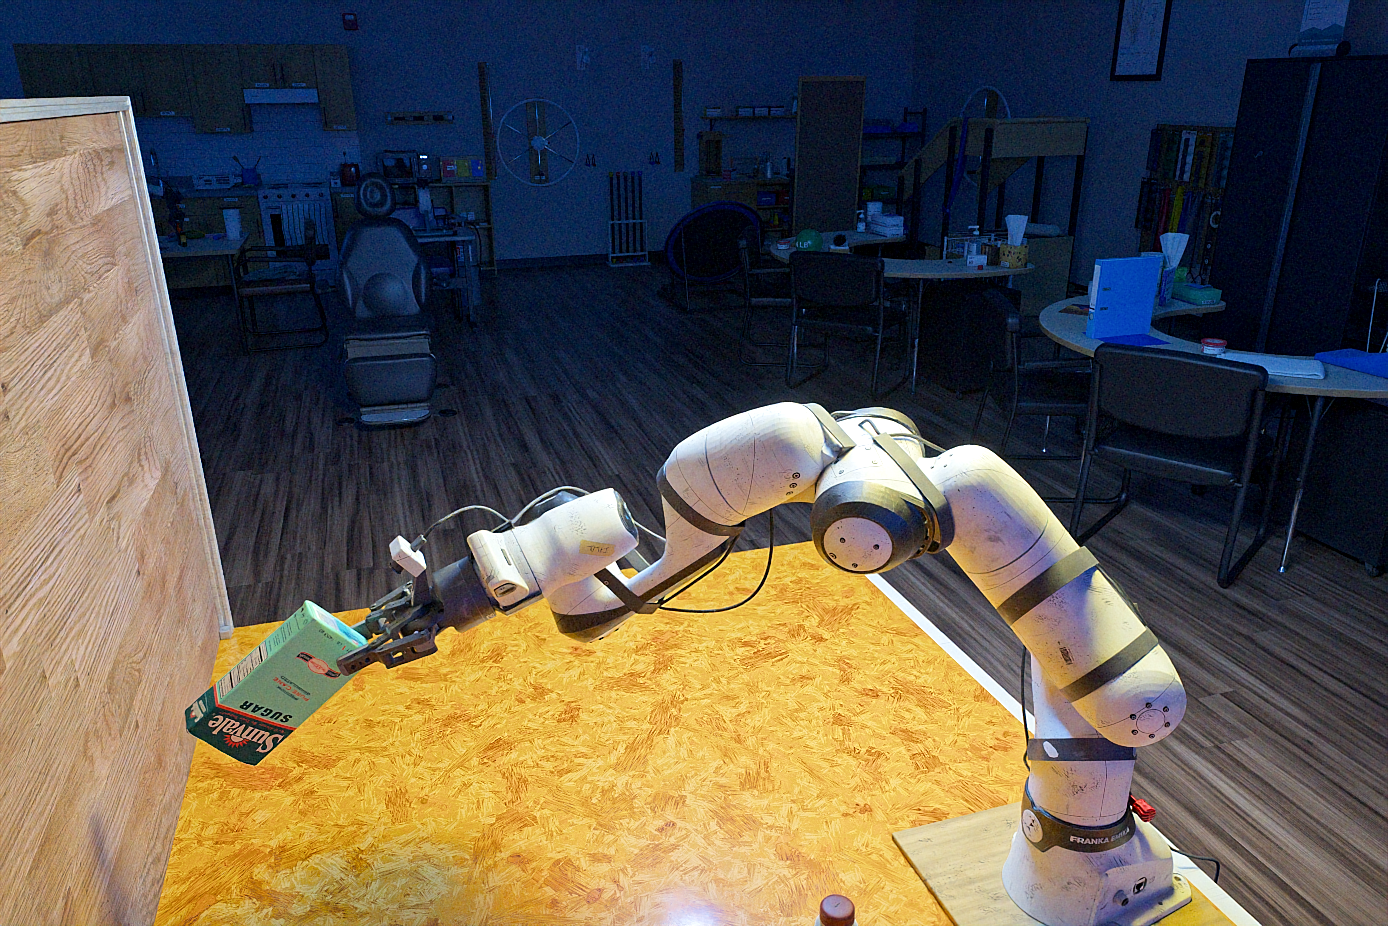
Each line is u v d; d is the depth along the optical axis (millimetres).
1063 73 8535
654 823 1365
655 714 1602
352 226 5659
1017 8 9017
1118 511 4276
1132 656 1010
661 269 10106
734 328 7622
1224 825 2487
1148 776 2664
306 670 1057
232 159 9113
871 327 5665
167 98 8542
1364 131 5555
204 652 1682
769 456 1029
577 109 9892
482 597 1092
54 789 943
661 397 5948
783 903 1230
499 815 1382
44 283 1093
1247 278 6413
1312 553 3913
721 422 1087
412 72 9332
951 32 10042
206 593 1758
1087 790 1121
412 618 1086
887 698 1638
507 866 1292
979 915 1197
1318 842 2428
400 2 9109
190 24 8677
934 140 8050
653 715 1599
